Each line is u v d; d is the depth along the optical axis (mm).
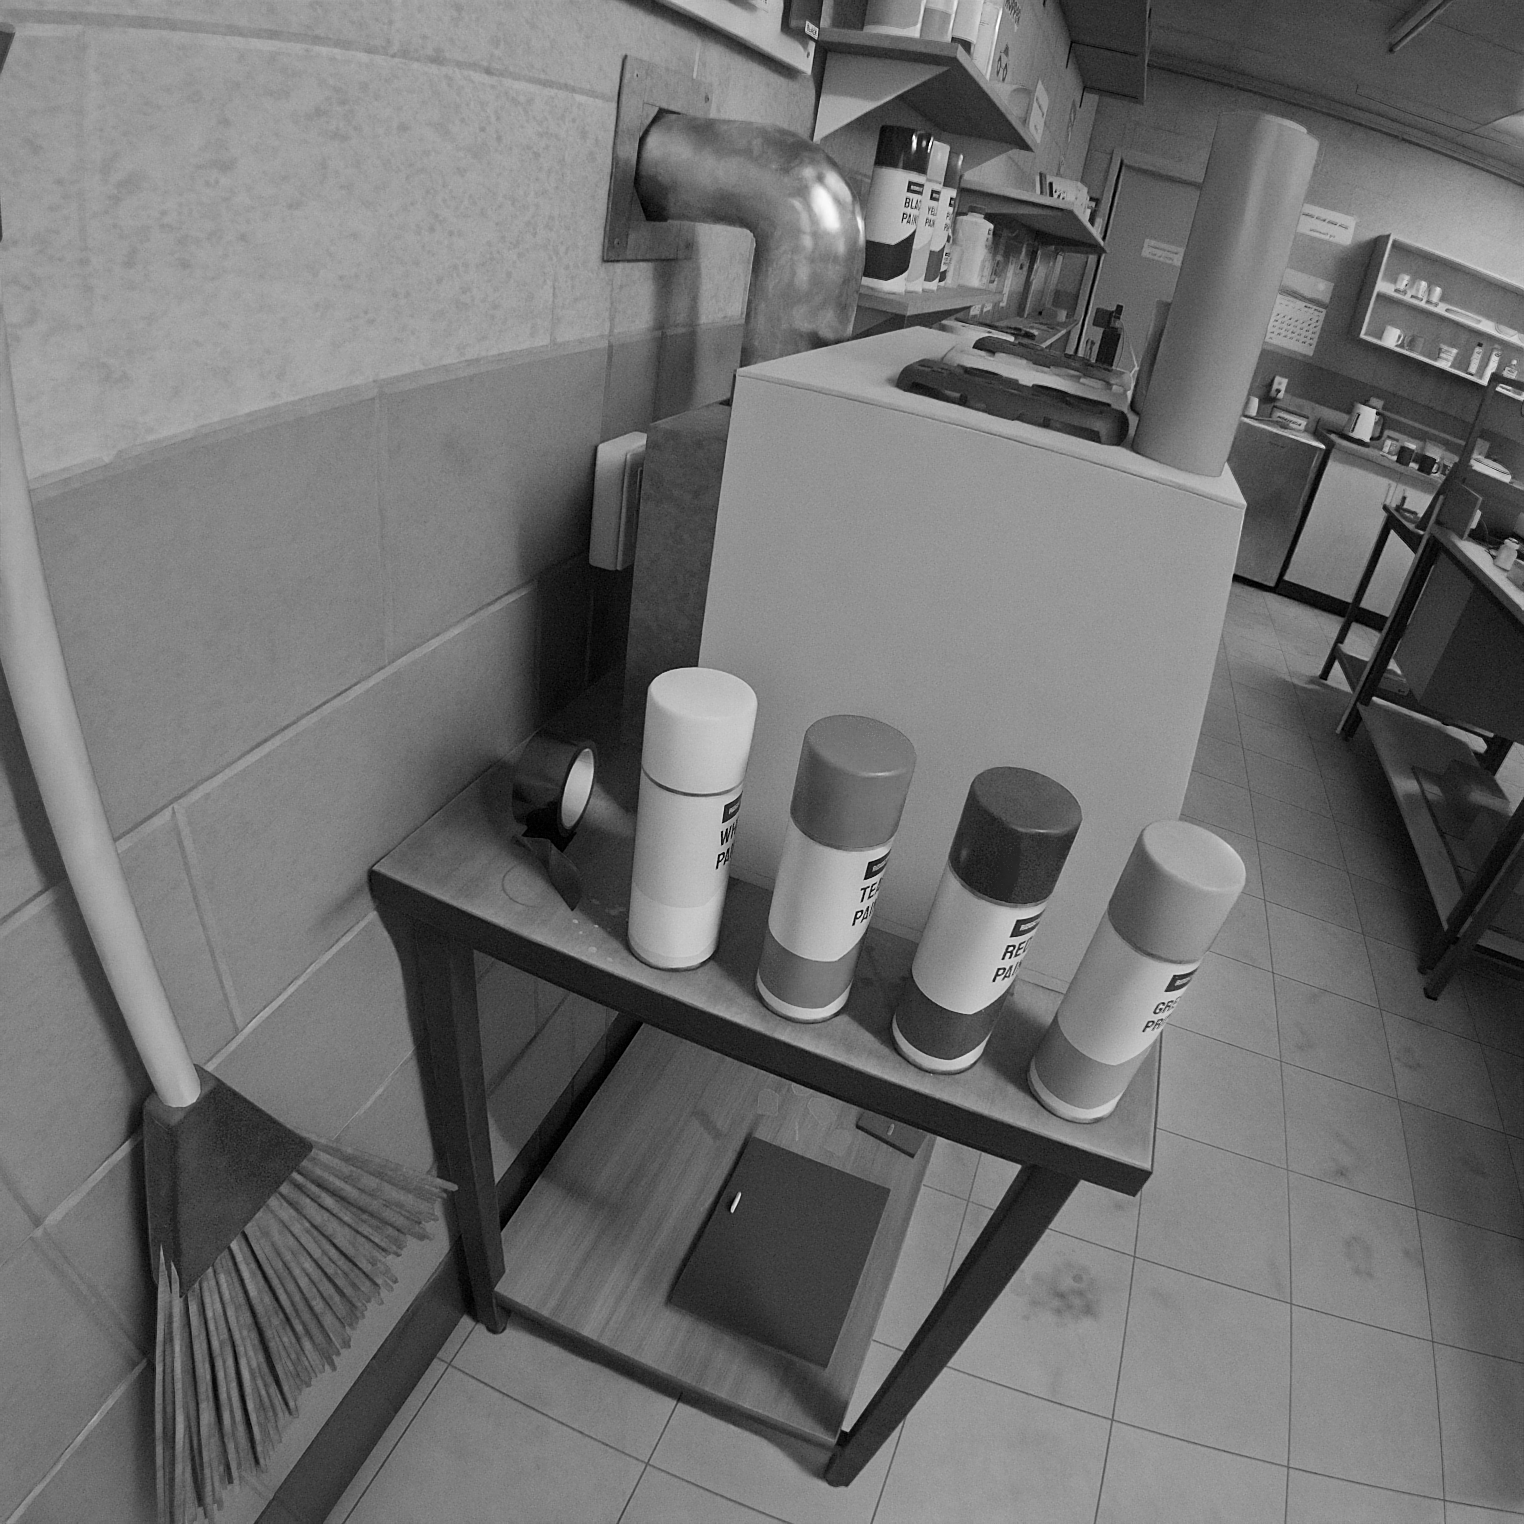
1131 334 4743
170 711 465
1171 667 541
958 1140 640
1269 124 402
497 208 565
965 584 564
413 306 532
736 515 595
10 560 287
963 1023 581
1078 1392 1204
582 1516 990
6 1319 426
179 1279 489
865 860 555
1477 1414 1155
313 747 594
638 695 806
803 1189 1264
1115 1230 1448
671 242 792
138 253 343
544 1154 1316
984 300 1483
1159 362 507
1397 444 4281
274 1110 660
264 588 505
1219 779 2799
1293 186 419
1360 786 2933
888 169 986
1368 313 3908
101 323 342
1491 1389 1191
